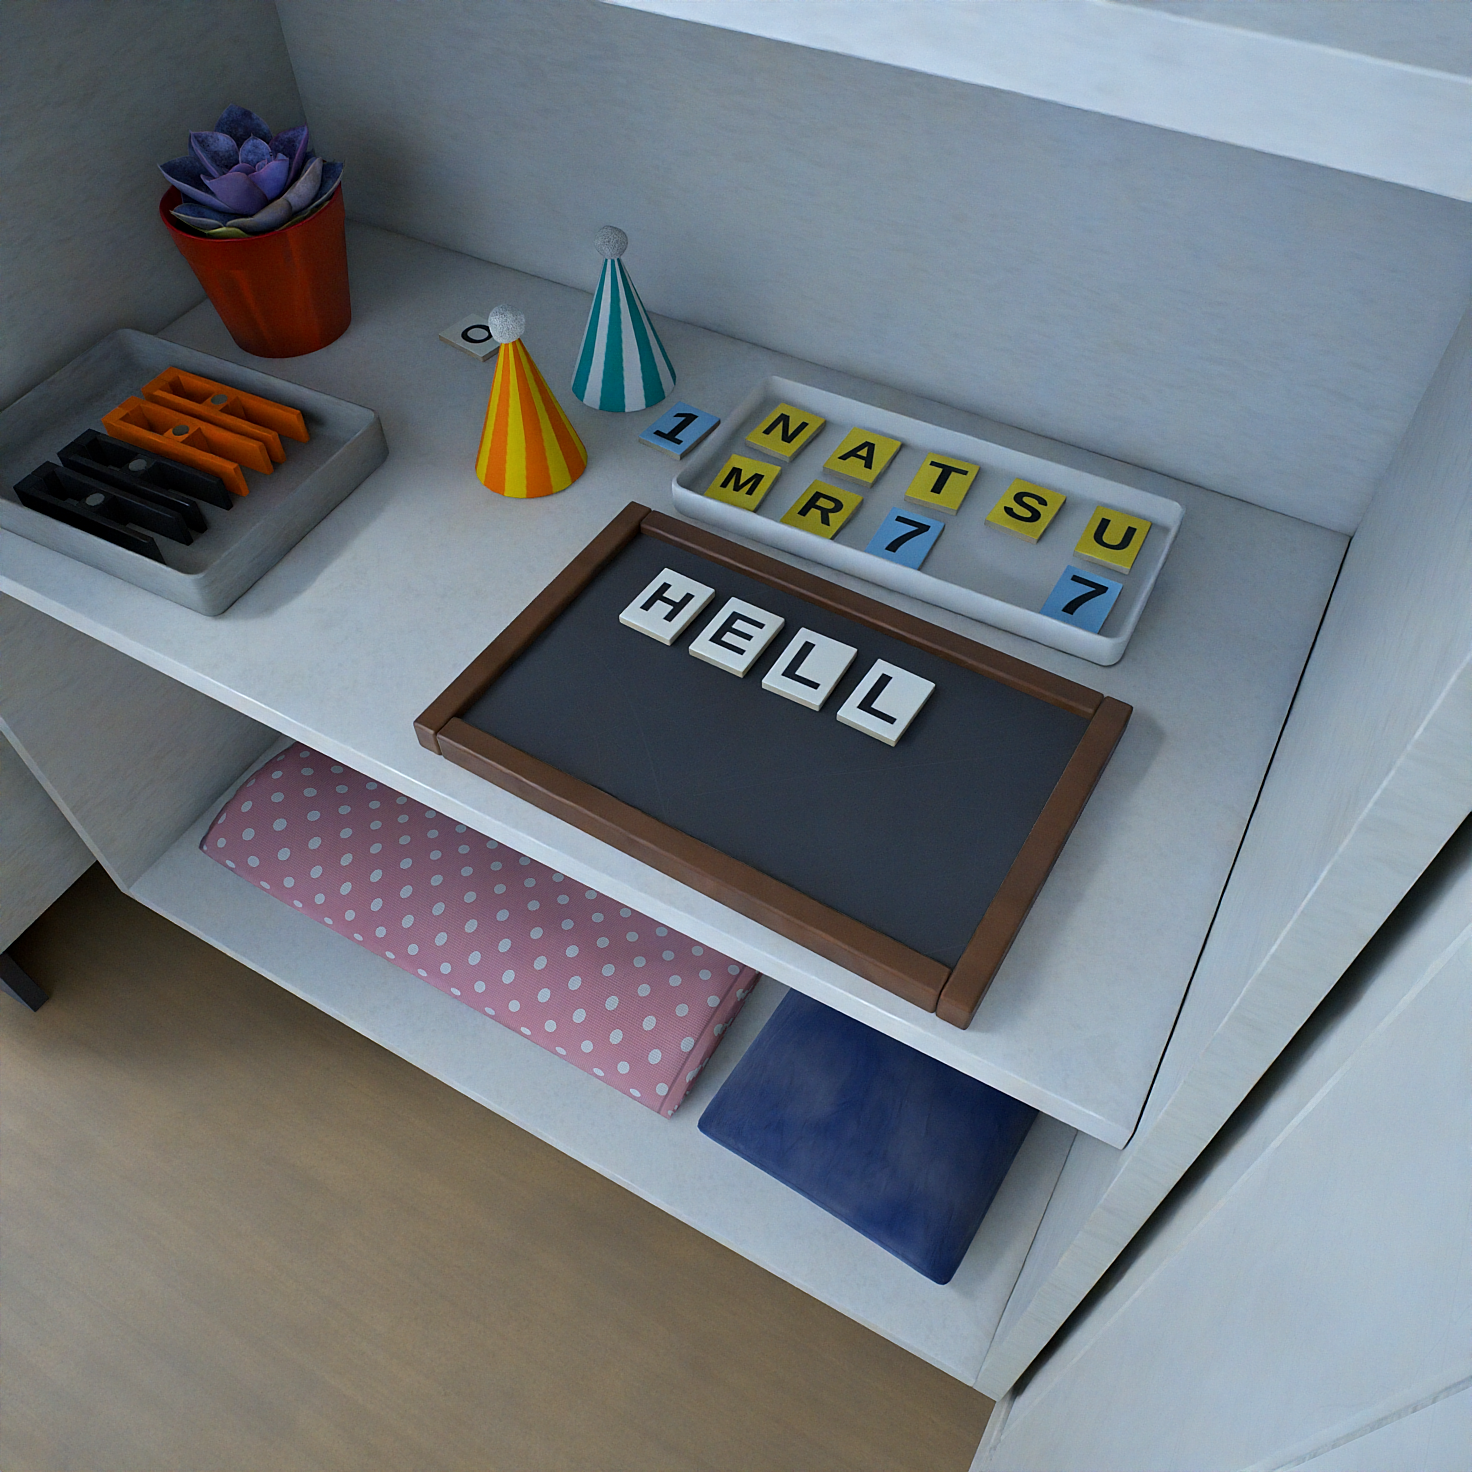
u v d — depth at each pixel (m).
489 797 0.557
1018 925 0.494
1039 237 0.630
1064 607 0.612
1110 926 0.512
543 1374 0.834
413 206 0.838
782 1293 0.866
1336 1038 0.330
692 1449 0.805
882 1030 0.501
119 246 0.743
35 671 0.809
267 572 0.650
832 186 0.669
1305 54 0.189
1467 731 0.244
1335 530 0.661
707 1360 0.839
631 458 0.704
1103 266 0.624
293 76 0.807
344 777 1.006
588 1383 0.831
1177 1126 0.409
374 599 0.636
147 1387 0.830
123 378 0.754
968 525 0.661
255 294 0.725
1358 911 0.295
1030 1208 0.804
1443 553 0.315
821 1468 0.797
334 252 0.739
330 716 0.588
